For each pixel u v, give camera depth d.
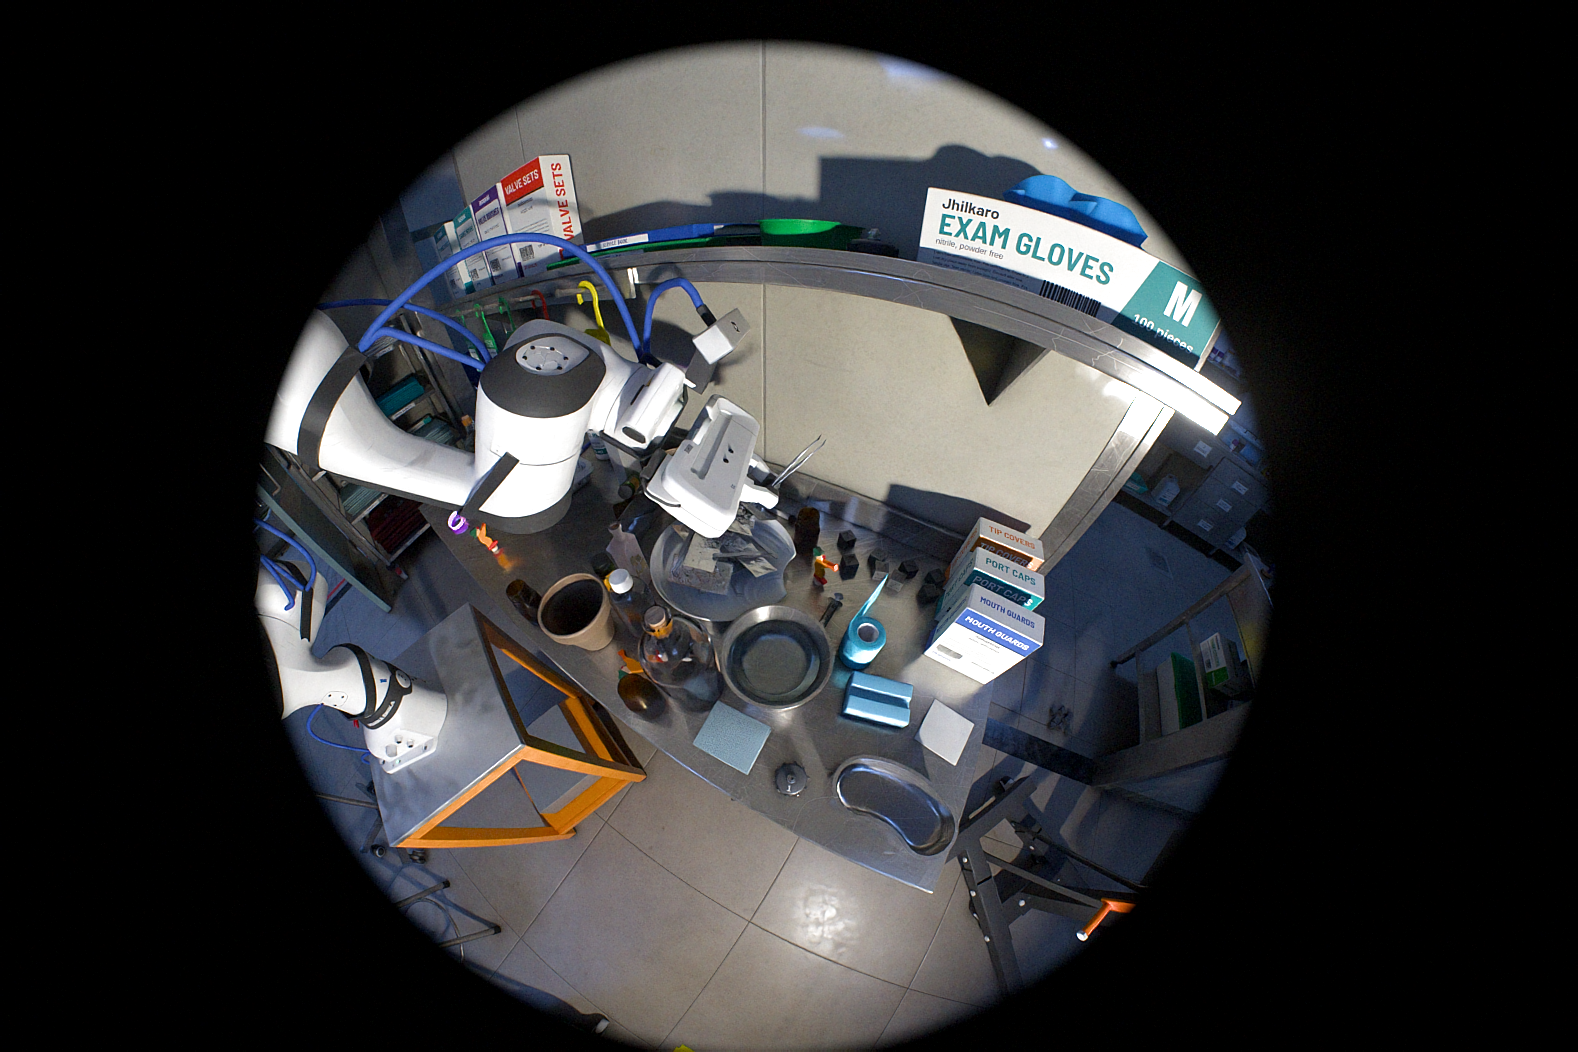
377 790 0.353
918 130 0.204
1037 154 0.165
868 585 0.586
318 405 0.117
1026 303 0.155
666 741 0.422
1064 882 0.621
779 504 0.690
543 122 0.304
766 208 0.350
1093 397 0.309
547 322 0.256
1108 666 1.233
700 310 0.233
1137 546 1.747
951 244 0.180
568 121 0.300
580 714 1.062
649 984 0.588
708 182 0.345
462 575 1.628
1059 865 0.660
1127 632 1.338
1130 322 0.139
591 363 0.235
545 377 0.197
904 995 0.548
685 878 0.842
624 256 0.266
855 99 0.200
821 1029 0.494
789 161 0.288
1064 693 1.184
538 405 0.198
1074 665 1.262
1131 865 0.647
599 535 0.666
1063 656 1.298
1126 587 1.529
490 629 0.695
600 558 0.501
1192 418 0.126
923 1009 0.502
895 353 0.425
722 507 0.289
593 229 0.469
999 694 1.220
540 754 0.519
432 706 0.455
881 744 0.416
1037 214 0.132
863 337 0.432
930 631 0.525
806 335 0.472
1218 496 1.381
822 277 0.213
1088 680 1.205
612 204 0.418
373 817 0.746
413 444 0.215
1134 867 0.637
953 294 0.177
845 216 0.319
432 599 1.513
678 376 0.254
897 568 0.609
